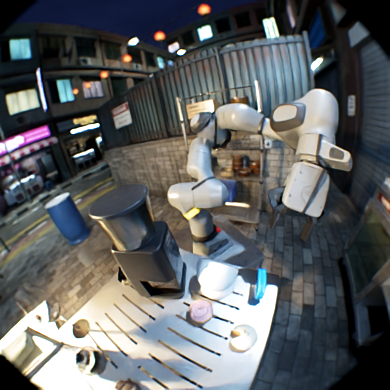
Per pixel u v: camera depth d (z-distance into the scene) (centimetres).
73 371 14.6
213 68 135.5
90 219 256.0
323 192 22.9
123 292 38.5
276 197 165.2
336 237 110.5
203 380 15.5
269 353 52.4
